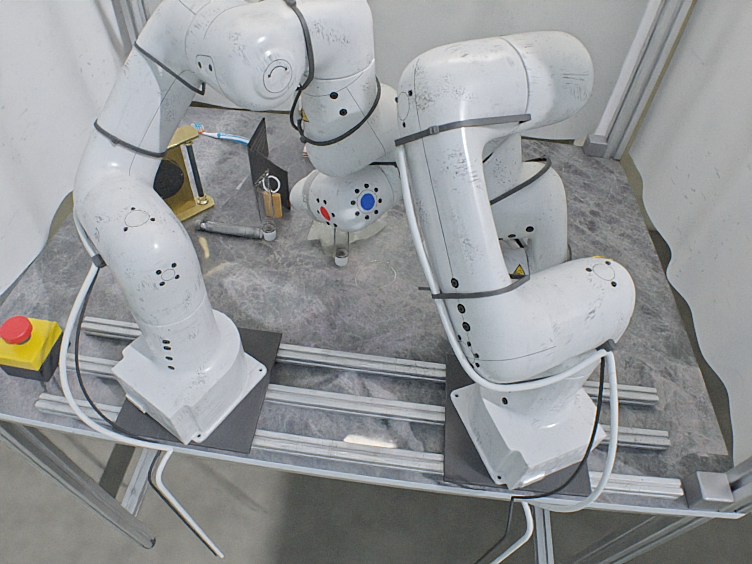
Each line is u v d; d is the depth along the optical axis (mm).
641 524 719
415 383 678
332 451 588
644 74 919
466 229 353
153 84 460
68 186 921
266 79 387
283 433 602
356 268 819
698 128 796
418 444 619
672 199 869
